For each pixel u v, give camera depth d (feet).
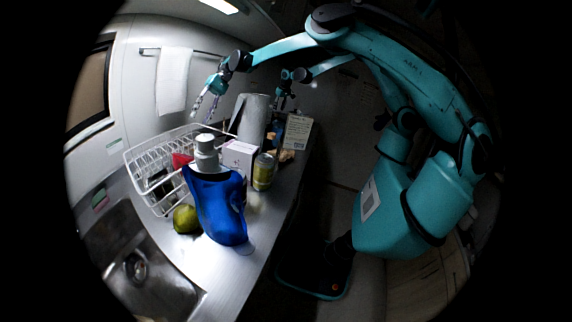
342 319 1.074
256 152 1.309
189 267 0.486
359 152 5.198
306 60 4.292
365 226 0.961
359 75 3.907
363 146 5.032
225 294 0.421
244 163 1.263
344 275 1.888
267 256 0.768
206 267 0.547
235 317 0.284
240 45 2.093
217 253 0.676
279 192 1.423
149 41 0.477
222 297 0.393
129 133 0.774
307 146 2.766
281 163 1.964
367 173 5.441
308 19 0.516
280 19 1.270
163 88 0.993
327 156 5.776
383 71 0.476
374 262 2.646
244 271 0.619
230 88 2.528
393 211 0.687
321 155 5.851
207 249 0.673
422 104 0.358
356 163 5.444
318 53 3.963
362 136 4.881
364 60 1.197
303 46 0.768
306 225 3.979
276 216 1.130
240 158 1.244
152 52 0.626
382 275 2.116
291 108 5.370
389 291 1.351
